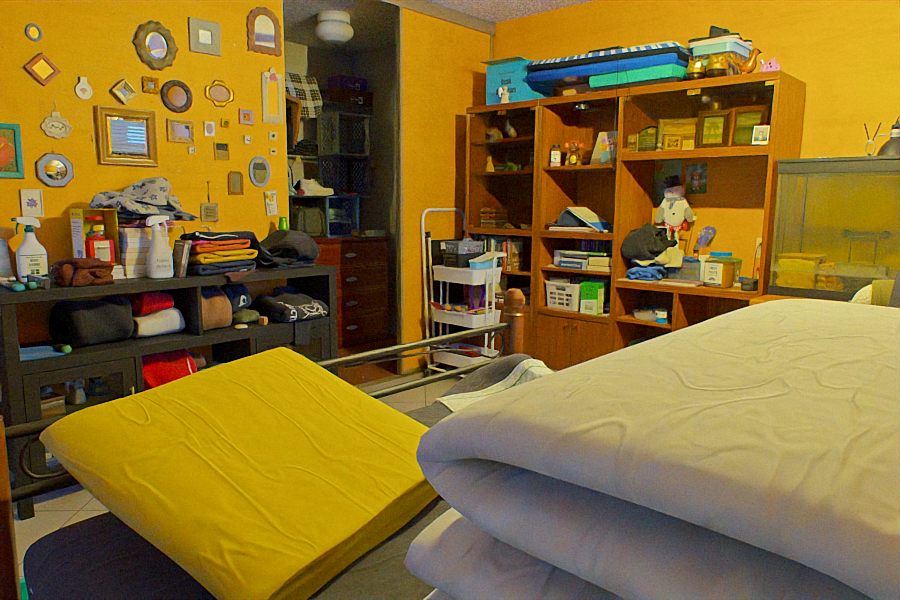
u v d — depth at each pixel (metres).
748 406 0.616
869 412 0.604
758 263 3.742
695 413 0.595
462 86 4.637
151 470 0.964
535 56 4.594
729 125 3.421
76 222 2.716
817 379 0.713
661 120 3.631
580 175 4.389
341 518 0.959
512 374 1.873
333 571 0.950
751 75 3.189
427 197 4.498
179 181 3.180
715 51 3.418
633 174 3.843
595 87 3.841
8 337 2.346
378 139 5.773
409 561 0.722
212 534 0.883
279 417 1.160
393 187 5.710
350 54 5.855
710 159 3.860
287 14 4.617
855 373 0.738
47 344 2.706
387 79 5.616
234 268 3.008
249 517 0.919
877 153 3.029
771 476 0.483
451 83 4.551
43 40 2.696
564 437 0.577
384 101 5.670
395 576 0.953
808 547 0.437
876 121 3.290
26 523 2.423
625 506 0.605
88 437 1.008
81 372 2.544
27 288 2.423
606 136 3.938
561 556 0.578
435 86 4.439
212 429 1.081
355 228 5.486
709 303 3.897
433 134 4.475
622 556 0.547
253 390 1.219
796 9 3.475
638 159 3.633
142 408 1.094
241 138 3.396
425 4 4.256
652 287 3.659
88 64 2.829
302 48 5.519
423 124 4.394
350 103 5.566
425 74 4.358
